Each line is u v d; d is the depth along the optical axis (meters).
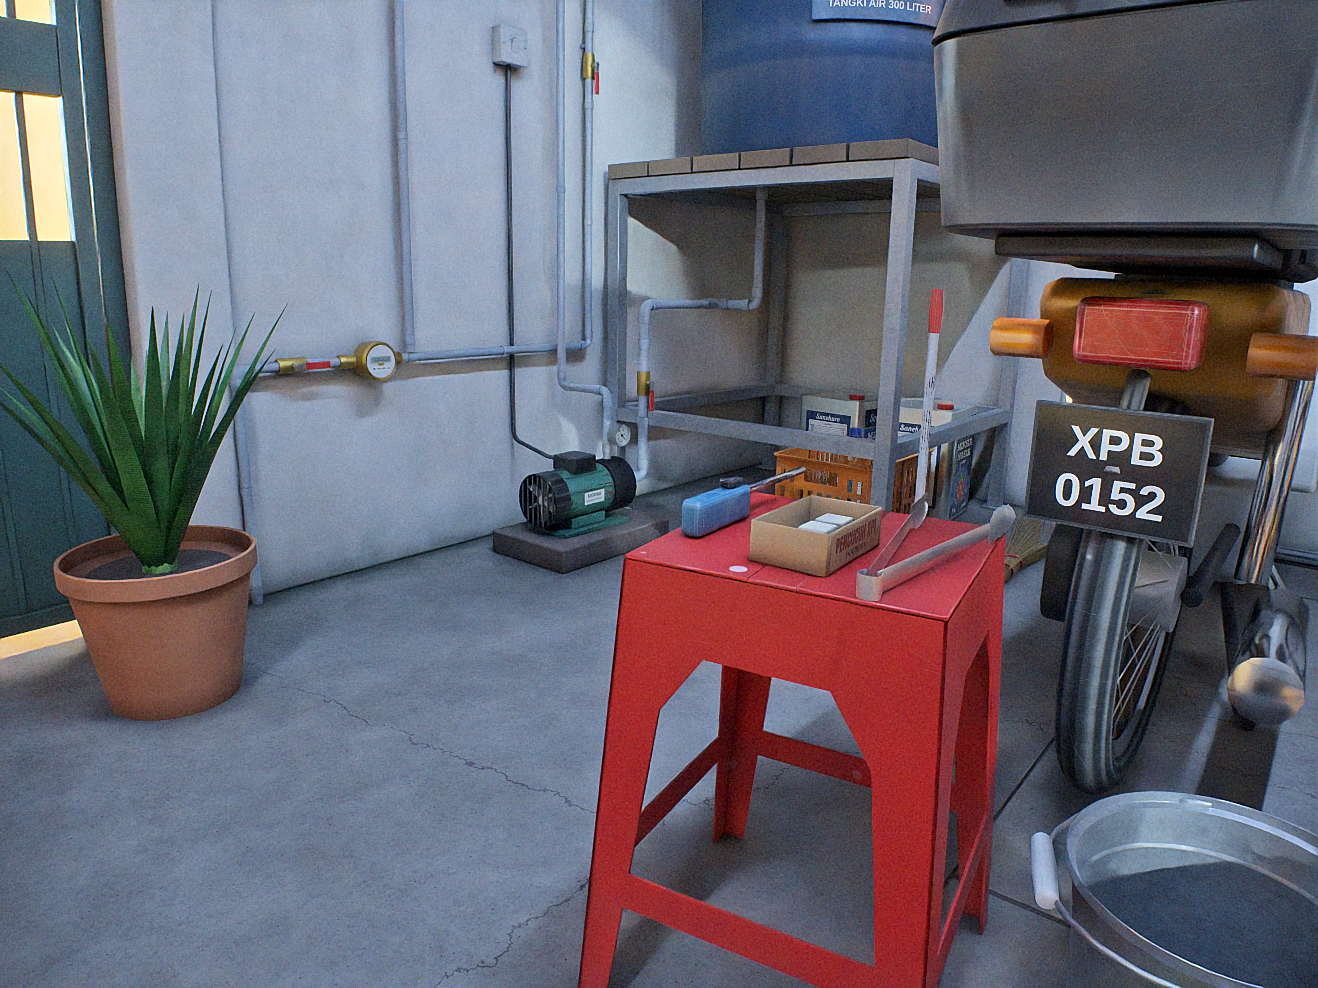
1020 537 2.299
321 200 1.823
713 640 0.695
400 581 1.989
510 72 2.122
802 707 1.432
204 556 1.445
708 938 0.736
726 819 1.092
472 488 2.278
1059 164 0.724
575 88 2.315
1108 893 0.777
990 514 2.667
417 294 2.049
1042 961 0.881
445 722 1.361
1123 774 1.112
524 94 2.188
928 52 2.069
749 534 0.789
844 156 1.945
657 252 2.686
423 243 2.037
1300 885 0.709
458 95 2.038
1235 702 0.877
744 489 0.827
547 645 1.658
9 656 1.538
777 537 0.695
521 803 1.153
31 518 1.537
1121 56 0.672
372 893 0.971
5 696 1.389
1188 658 1.632
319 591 1.913
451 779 1.204
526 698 1.446
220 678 1.381
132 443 1.231
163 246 1.578
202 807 1.118
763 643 0.673
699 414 2.994
